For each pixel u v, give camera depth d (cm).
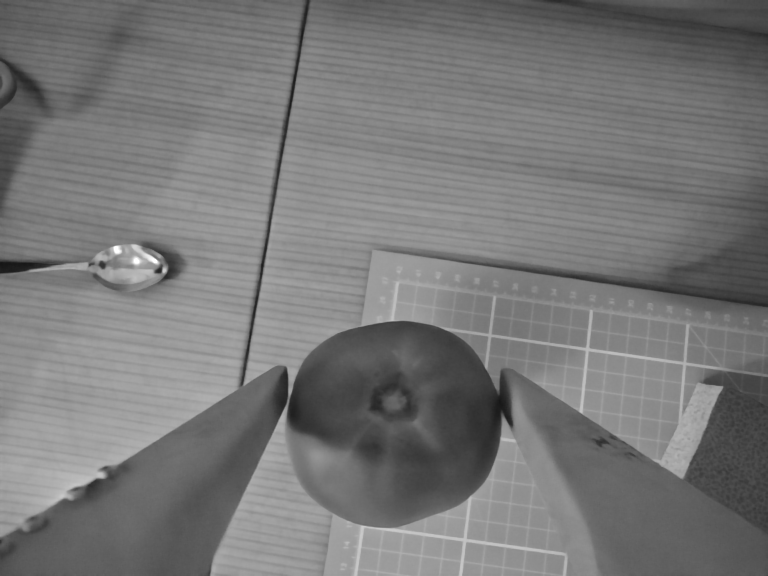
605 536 7.6
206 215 25.3
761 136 26.5
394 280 24.9
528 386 13.4
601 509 8.0
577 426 10.9
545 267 25.5
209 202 25.4
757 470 22.0
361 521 13.4
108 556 6.7
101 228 25.1
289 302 25.0
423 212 25.6
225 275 25.0
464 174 25.9
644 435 24.4
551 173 26.0
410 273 25.0
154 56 26.1
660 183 26.1
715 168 26.2
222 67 26.1
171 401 24.3
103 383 24.4
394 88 26.2
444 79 26.4
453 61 26.5
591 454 9.7
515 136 26.1
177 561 7.4
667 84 26.6
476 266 25.1
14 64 25.9
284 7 26.5
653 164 26.2
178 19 26.3
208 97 25.9
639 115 26.4
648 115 26.4
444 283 24.9
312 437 13.0
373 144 25.9
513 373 14.5
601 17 26.9
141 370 24.5
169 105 25.9
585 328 24.9
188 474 8.8
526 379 14.0
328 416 12.9
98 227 25.1
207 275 25.0
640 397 24.6
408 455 12.5
